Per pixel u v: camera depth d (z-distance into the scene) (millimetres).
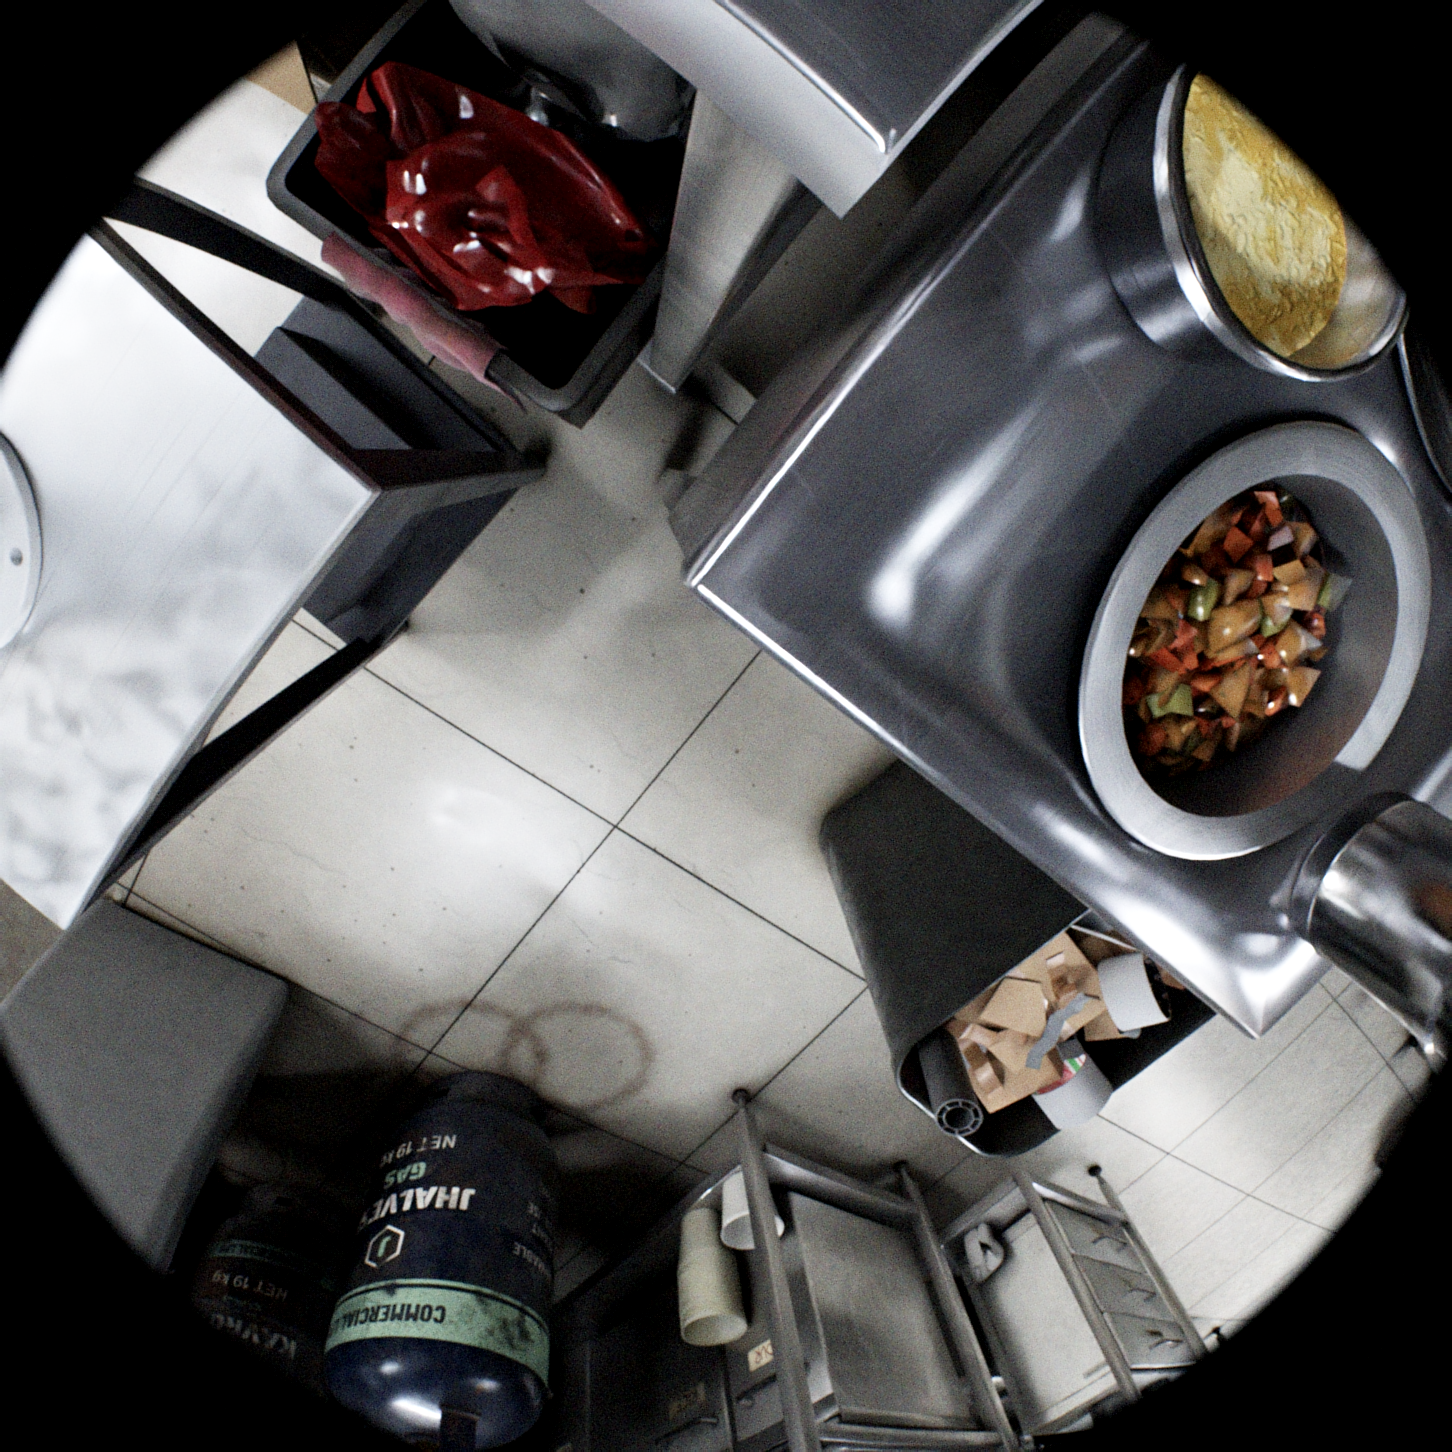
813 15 120
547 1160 1178
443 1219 963
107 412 264
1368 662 274
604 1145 1390
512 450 794
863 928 898
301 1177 1340
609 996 1251
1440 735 285
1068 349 206
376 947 1157
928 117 135
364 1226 989
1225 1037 1541
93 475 272
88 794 322
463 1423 745
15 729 305
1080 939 750
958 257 194
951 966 746
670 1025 1293
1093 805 268
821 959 1280
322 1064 1235
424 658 997
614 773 1098
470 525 817
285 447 282
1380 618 265
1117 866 281
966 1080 663
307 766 1031
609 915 1190
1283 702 291
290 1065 1229
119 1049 863
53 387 256
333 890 1110
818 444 208
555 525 956
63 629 293
